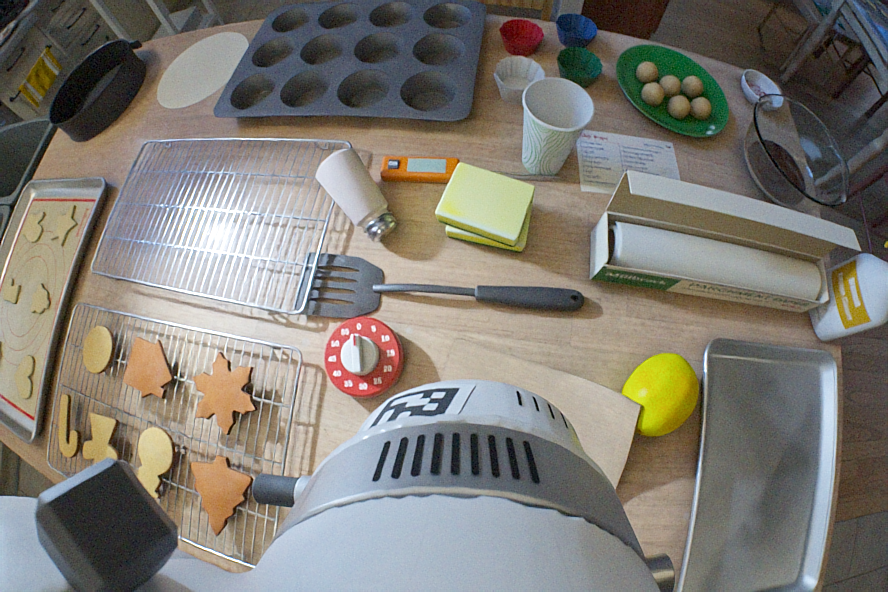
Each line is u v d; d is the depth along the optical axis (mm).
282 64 523
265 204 486
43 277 478
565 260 442
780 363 387
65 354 440
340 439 397
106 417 385
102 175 535
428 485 51
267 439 399
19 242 508
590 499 54
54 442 382
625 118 501
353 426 400
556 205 463
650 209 378
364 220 427
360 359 374
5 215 587
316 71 515
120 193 494
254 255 465
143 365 402
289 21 589
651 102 489
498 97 518
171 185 511
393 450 62
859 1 889
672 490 359
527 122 396
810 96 1642
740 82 524
